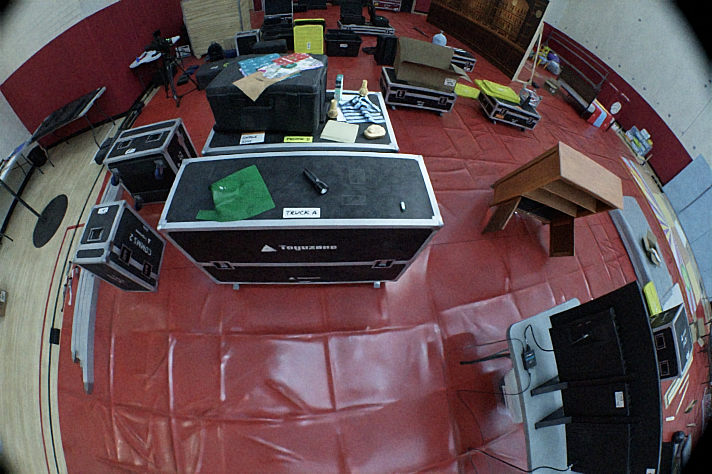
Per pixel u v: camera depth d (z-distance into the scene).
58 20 0.998
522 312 1.867
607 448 0.419
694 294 1.959
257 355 1.602
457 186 2.506
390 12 6.919
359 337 1.724
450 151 2.786
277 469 1.213
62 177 2.273
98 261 1.124
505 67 4.654
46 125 1.727
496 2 3.818
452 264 2.055
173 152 1.720
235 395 1.445
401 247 1.273
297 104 1.108
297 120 1.217
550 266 2.120
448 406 1.492
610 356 0.574
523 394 0.909
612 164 3.651
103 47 1.836
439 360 1.663
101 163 2.356
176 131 1.720
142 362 1.438
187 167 1.150
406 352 1.686
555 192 1.569
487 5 4.128
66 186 2.194
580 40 6.035
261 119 1.212
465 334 1.765
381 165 1.227
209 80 3.099
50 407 0.956
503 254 2.143
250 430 1.336
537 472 0.677
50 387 1.059
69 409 1.036
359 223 1.049
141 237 1.567
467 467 1.238
